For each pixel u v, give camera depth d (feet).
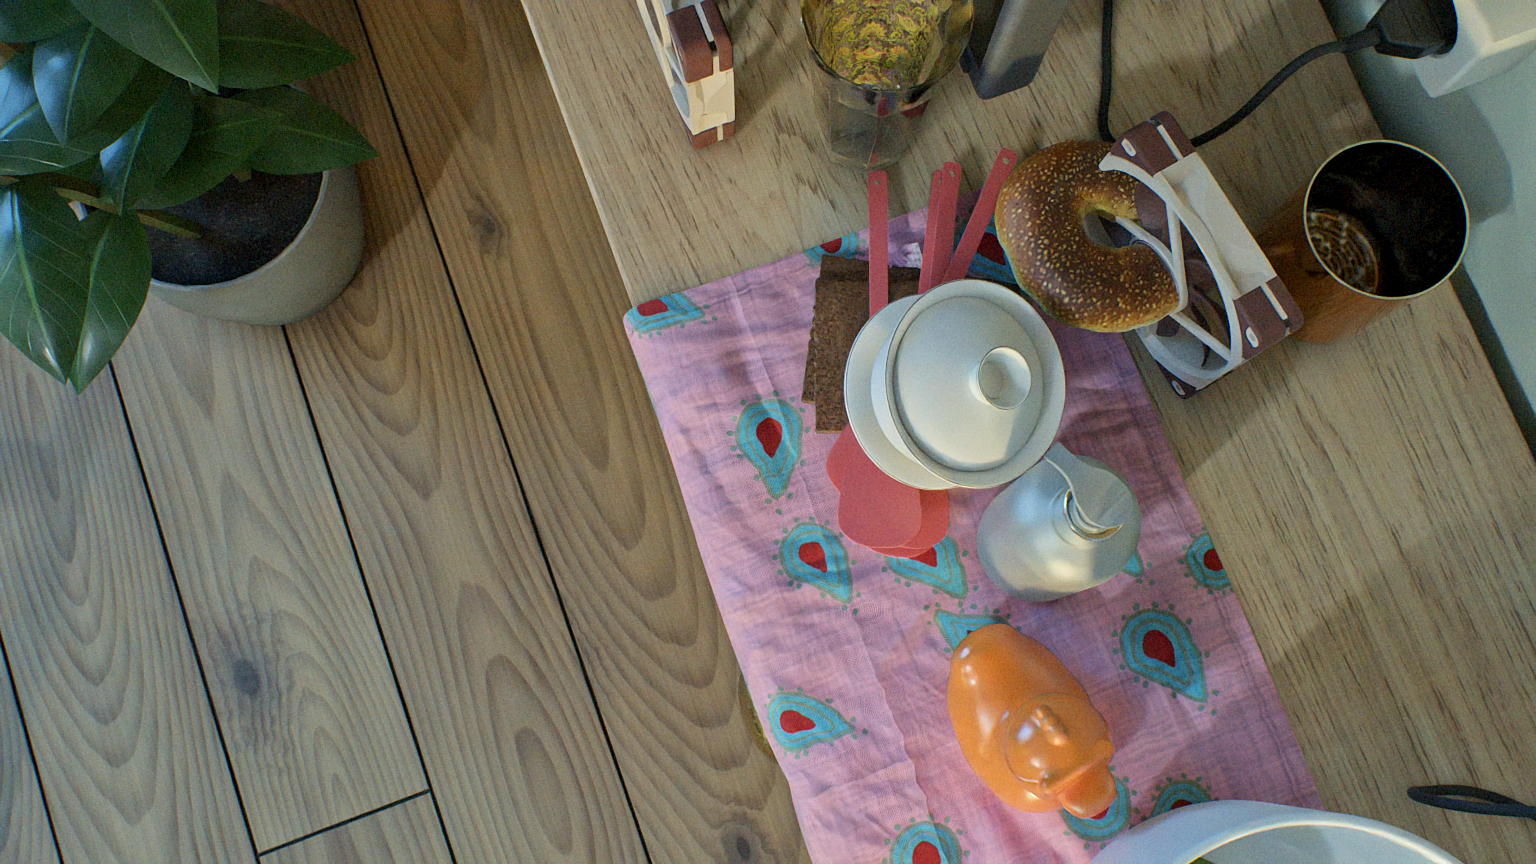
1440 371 2.600
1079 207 2.399
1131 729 2.477
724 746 4.839
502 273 5.127
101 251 3.902
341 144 4.090
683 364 2.574
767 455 2.555
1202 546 2.535
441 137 5.217
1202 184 2.247
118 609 4.899
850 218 2.640
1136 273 2.364
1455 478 2.565
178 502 4.968
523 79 5.261
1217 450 2.570
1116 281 2.355
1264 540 2.541
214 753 4.817
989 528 2.365
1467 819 2.459
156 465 4.990
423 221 5.159
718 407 2.564
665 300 2.599
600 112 2.672
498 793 4.803
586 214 5.170
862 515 2.427
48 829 4.767
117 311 3.898
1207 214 2.235
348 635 4.891
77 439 5.003
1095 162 2.402
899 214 2.643
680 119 2.671
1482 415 2.587
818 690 2.481
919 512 2.432
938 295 2.305
